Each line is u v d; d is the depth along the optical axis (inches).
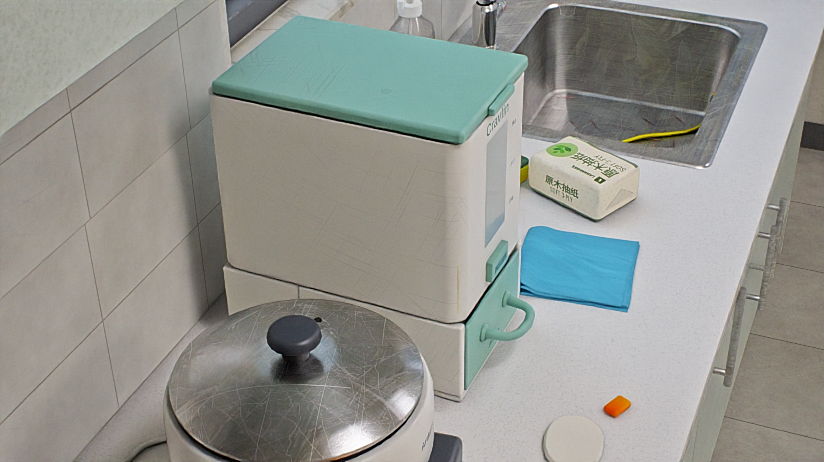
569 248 66.03
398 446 45.00
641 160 73.84
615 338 60.21
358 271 54.97
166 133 55.57
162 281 57.82
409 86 52.33
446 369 55.80
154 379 58.18
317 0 68.92
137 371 57.35
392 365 46.93
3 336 47.60
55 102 47.70
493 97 51.58
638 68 92.62
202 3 56.21
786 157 103.60
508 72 53.26
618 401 55.96
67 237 50.18
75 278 51.27
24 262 47.90
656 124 91.12
